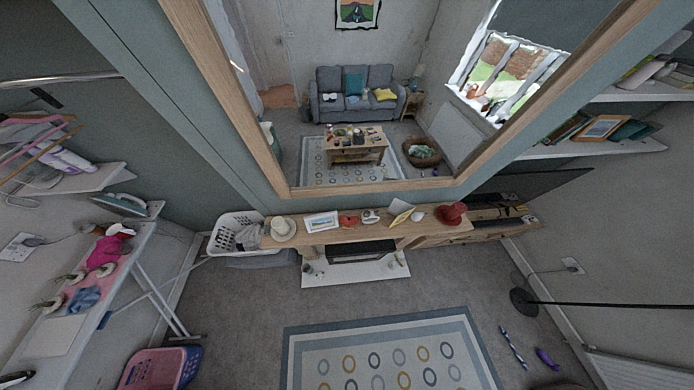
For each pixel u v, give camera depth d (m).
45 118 0.476
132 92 0.582
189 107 0.359
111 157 0.821
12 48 0.439
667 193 0.865
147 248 1.294
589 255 1.185
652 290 0.925
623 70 0.371
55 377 0.605
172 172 0.961
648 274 0.938
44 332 0.686
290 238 0.806
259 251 1.146
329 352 1.292
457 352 1.288
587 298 1.203
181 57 0.284
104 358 0.972
